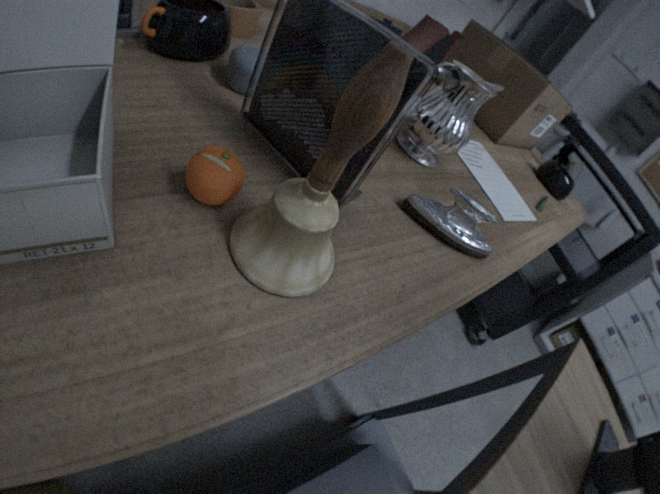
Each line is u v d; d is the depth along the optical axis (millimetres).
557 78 1521
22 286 131
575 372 378
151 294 170
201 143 257
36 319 128
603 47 1252
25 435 95
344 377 1128
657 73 1111
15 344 114
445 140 365
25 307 127
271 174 273
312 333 205
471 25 619
